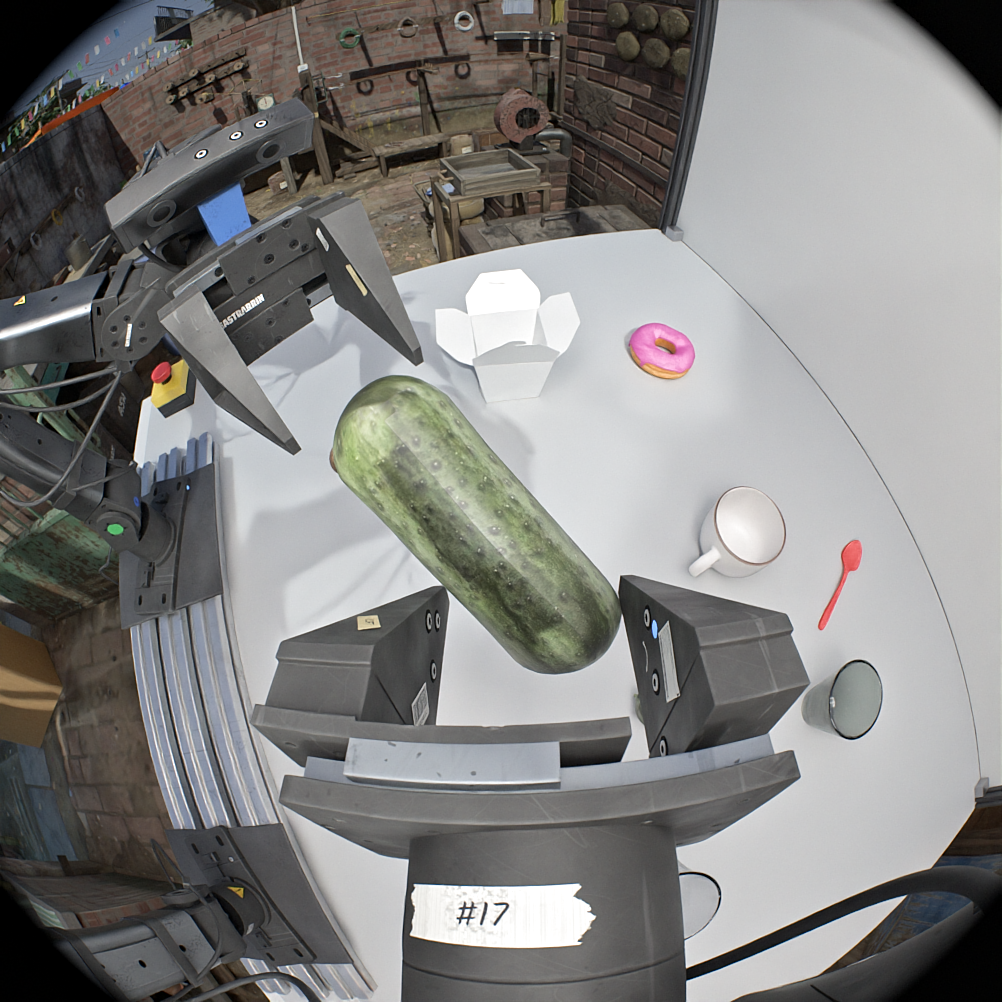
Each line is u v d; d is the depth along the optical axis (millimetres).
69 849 716
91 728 1077
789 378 642
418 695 126
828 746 388
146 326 222
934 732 362
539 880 57
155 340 235
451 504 152
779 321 670
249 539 521
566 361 643
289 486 555
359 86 2546
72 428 685
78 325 184
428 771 71
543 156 1689
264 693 435
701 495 544
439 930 52
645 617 136
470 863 62
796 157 435
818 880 298
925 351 391
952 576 426
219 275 184
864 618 458
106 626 1292
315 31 1803
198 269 175
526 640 163
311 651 95
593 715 431
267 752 404
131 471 374
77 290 182
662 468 561
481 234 1446
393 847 90
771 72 347
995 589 331
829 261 498
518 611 158
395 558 511
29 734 885
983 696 335
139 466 581
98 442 811
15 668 847
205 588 443
